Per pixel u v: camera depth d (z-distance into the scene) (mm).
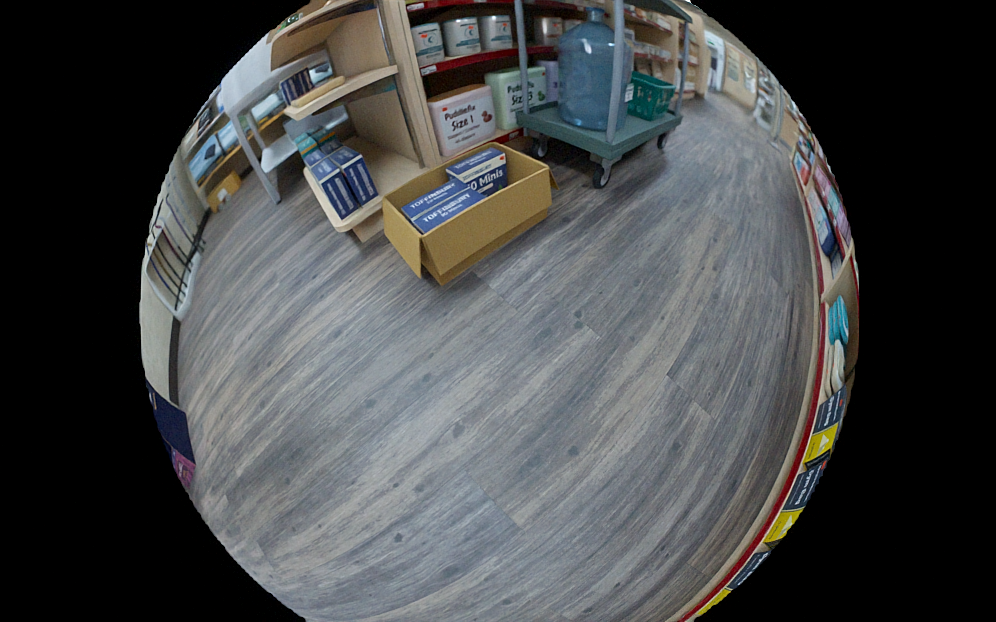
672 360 564
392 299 725
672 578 289
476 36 585
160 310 596
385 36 414
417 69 532
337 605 274
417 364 622
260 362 657
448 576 368
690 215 814
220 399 589
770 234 756
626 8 676
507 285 713
